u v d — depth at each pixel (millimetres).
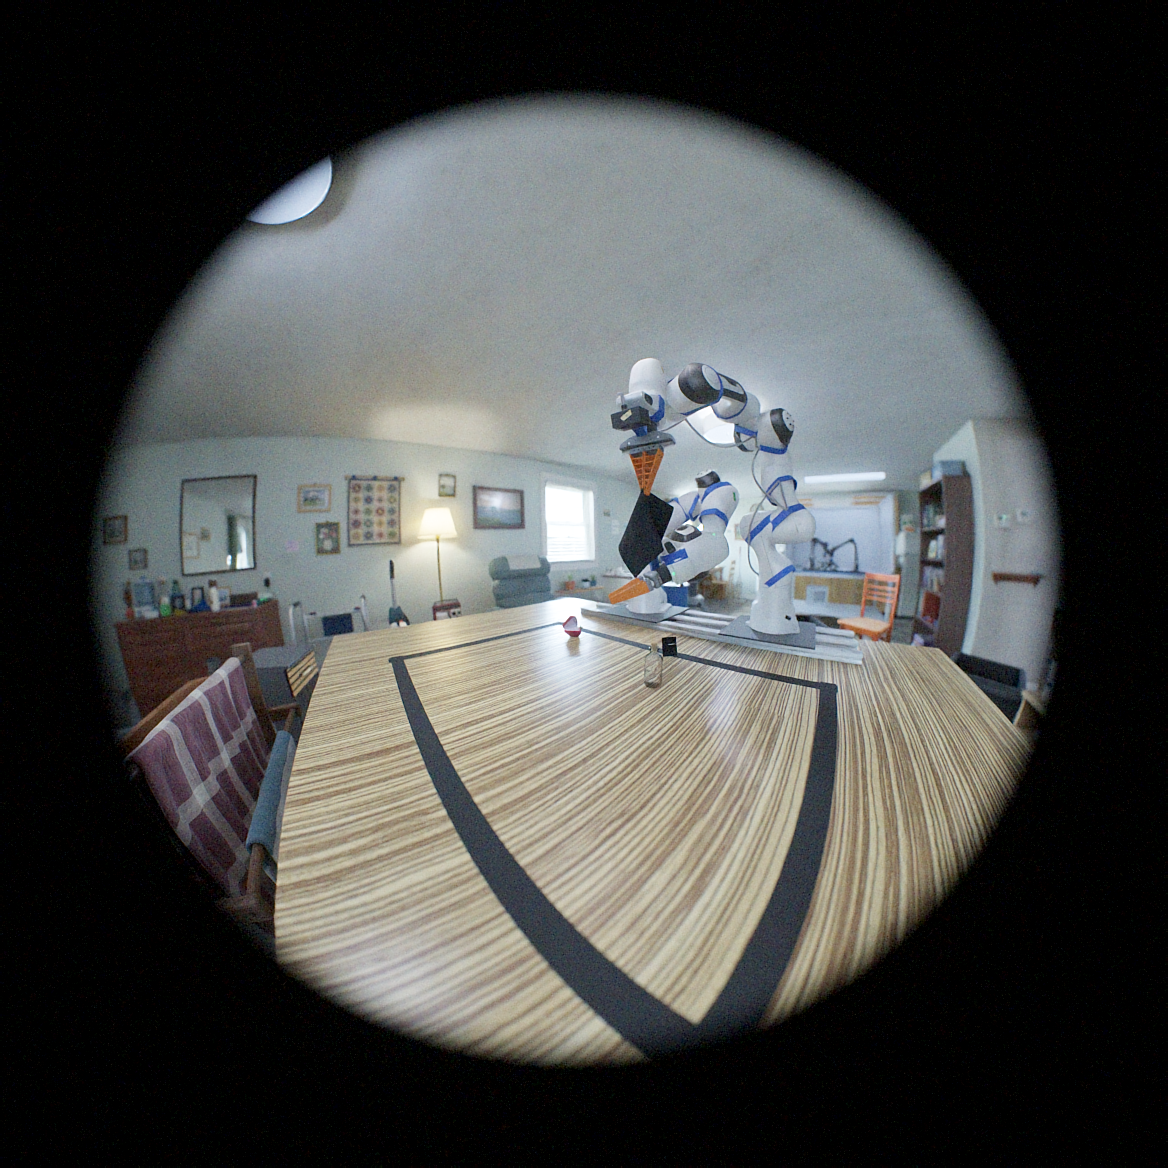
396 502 2114
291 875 92
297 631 1585
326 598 1760
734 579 5529
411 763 305
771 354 1012
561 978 74
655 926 112
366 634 904
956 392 553
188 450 777
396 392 1338
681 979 64
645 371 500
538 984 68
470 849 189
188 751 139
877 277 315
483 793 271
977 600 819
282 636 1474
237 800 210
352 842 159
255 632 1100
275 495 1397
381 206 260
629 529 533
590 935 110
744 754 307
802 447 2169
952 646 1025
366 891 113
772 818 193
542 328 1008
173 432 587
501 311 866
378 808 214
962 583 967
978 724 139
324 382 1004
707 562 637
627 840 206
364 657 678
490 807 250
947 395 625
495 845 198
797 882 113
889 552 2234
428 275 592
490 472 2725
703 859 169
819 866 117
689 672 600
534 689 558
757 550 749
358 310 640
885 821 122
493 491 2762
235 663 378
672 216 404
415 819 213
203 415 672
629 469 3537
